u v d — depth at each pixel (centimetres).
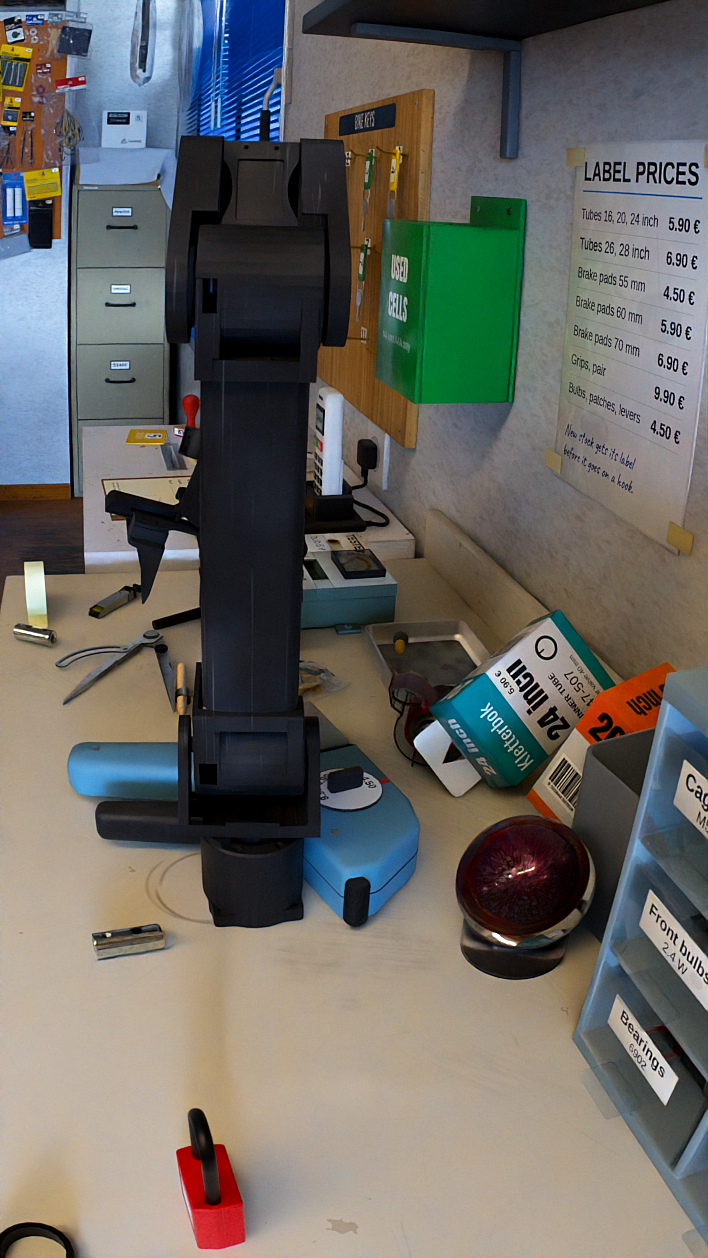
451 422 111.9
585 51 77.8
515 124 90.9
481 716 64.7
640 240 71.3
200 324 44.1
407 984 47.6
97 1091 38.2
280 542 48.1
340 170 48.0
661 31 66.2
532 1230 30.5
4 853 56.5
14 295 383.2
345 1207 32.2
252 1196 32.6
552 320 86.8
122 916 52.0
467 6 74.8
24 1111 36.0
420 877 57.4
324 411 118.9
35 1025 42.1
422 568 110.7
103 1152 34.3
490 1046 42.7
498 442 99.2
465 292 91.1
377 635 90.4
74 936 49.7
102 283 393.3
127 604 97.1
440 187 113.2
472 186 103.8
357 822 56.6
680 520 67.0
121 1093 38.3
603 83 75.3
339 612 94.0
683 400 66.5
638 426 72.6
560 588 85.9
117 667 83.7
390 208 120.2
